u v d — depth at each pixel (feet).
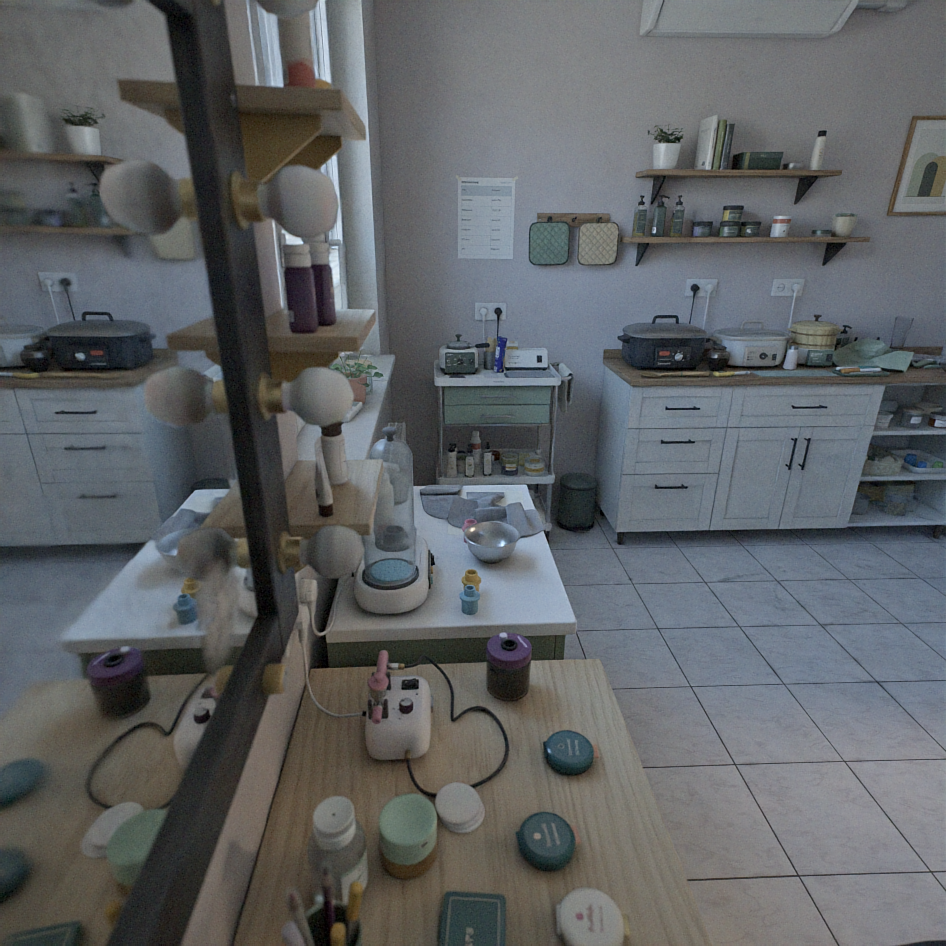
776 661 7.495
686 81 8.899
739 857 5.186
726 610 8.475
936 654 7.689
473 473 9.556
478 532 4.255
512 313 9.940
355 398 5.903
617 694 6.919
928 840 5.385
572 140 9.073
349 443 4.932
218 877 2.026
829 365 9.857
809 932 4.671
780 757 6.152
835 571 9.481
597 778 2.764
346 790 2.692
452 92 8.747
